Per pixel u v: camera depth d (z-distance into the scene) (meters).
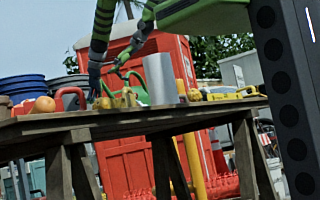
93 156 14.754
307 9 1.607
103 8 2.155
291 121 1.533
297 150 1.526
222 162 7.744
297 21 1.560
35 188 6.603
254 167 2.997
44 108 1.716
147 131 2.951
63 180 1.736
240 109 2.785
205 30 1.819
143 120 2.088
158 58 2.334
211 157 6.961
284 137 1.554
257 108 2.946
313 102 1.524
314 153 1.489
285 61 1.531
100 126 1.880
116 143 6.361
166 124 2.662
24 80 2.195
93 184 1.843
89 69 2.310
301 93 1.503
